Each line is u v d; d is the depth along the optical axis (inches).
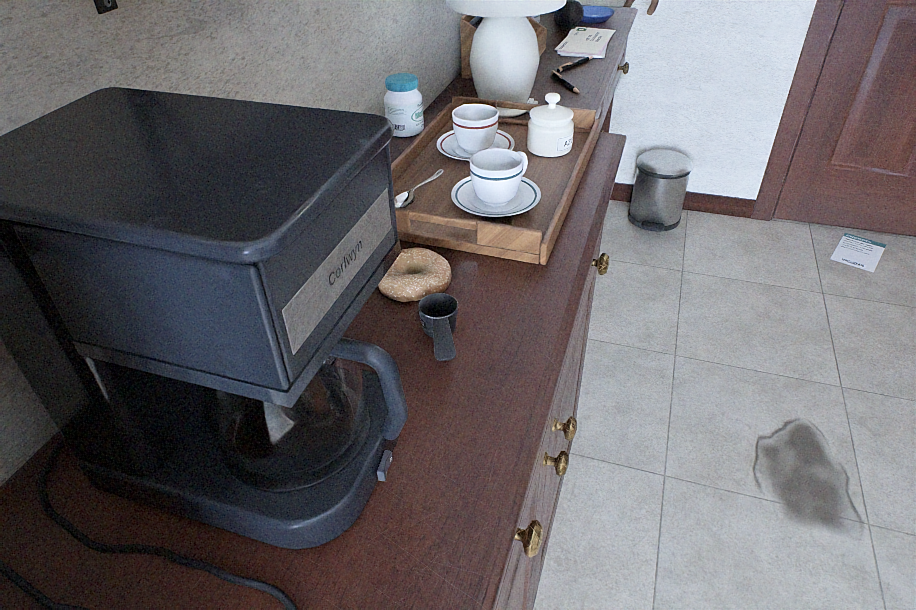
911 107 82.09
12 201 13.12
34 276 14.50
